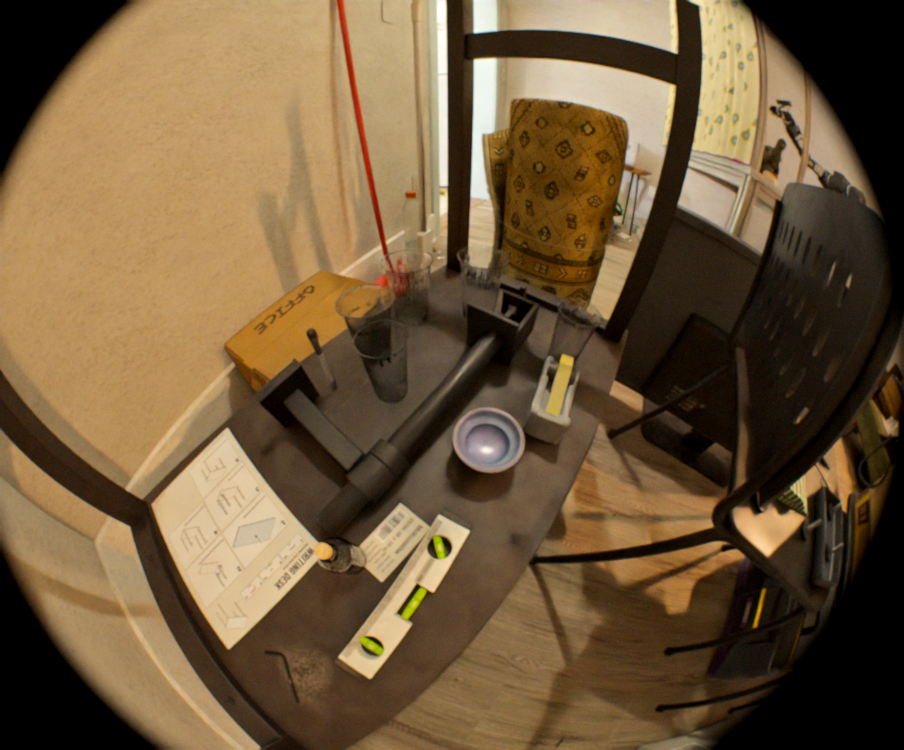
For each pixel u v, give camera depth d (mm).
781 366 129
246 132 453
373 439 393
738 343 404
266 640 189
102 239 254
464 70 354
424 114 1031
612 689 241
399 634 206
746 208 361
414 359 499
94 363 305
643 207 1884
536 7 957
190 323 538
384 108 813
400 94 838
